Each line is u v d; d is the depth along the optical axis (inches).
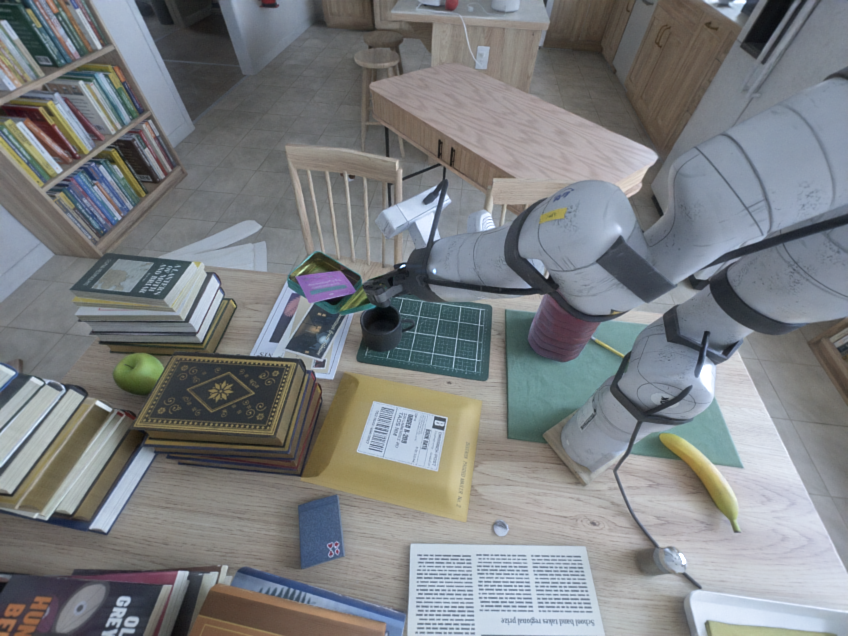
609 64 164.38
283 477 25.35
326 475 25.24
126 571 19.51
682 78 102.21
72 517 20.49
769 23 66.25
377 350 31.56
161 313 27.45
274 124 120.70
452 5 78.81
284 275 37.42
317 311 34.17
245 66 144.34
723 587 22.17
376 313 32.55
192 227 86.83
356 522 23.77
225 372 22.74
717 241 8.61
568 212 9.28
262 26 148.76
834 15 52.01
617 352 32.17
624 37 145.74
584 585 21.82
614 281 9.78
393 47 102.53
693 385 15.65
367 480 24.92
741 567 22.84
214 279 31.70
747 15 84.73
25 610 15.62
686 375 15.72
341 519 23.85
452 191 99.36
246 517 23.77
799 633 20.71
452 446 26.00
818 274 10.85
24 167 63.61
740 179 7.81
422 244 15.99
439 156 60.20
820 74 53.13
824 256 10.60
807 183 7.40
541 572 22.15
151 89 100.12
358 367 30.96
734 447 27.46
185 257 79.84
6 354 64.03
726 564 22.91
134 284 27.21
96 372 29.96
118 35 89.21
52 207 68.29
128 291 26.75
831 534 50.21
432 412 27.56
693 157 8.52
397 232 15.35
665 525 24.18
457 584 21.67
